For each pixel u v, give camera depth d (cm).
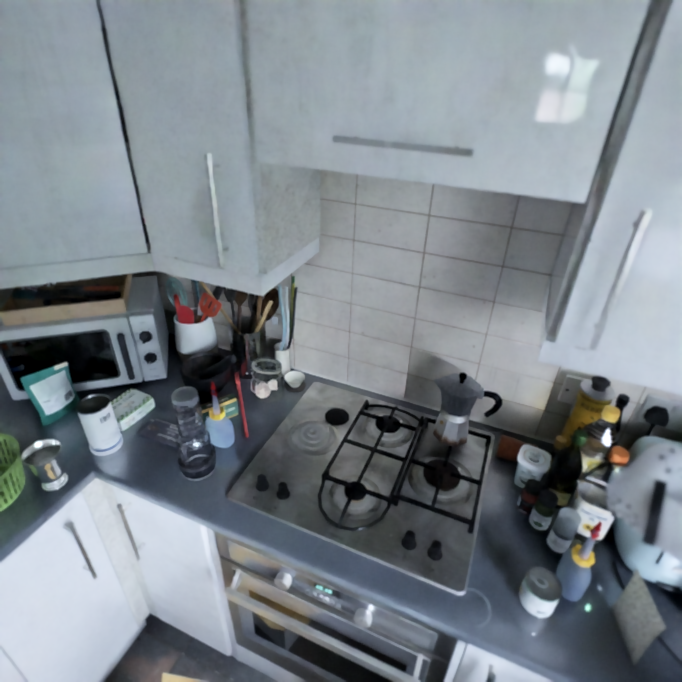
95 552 127.6
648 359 77.8
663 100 60.7
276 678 142.0
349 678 121.8
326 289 136.3
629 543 95.8
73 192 100.4
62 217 102.1
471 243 112.4
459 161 74.4
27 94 89.1
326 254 130.4
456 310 122.8
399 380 142.1
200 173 95.6
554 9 60.6
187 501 110.1
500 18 63.3
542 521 103.4
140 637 166.2
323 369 152.7
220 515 107.1
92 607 131.7
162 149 96.5
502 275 113.1
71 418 133.3
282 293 143.8
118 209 105.5
